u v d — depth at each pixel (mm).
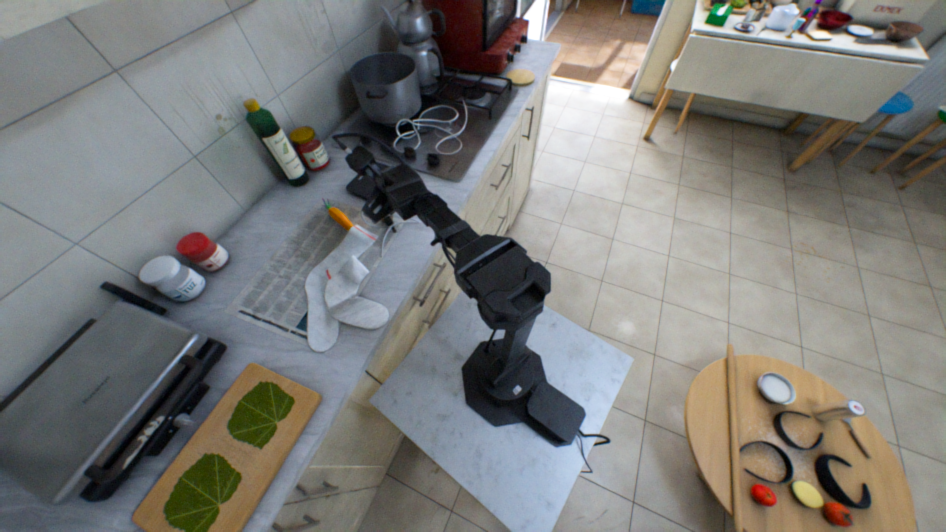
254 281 820
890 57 1613
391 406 748
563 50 3296
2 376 613
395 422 729
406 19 1052
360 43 1141
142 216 730
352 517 1085
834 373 1506
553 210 2116
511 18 1370
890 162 2254
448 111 1189
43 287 624
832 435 1172
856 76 1697
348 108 1191
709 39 1820
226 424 619
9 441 536
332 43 1035
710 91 2010
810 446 1156
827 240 1914
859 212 2021
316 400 638
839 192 2118
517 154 1508
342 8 1026
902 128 2123
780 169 2253
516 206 1982
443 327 850
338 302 762
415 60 1132
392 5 1222
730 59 1851
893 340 1580
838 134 2079
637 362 1564
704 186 2188
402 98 1030
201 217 846
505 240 450
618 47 3292
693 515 1241
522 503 641
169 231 789
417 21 1056
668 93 2171
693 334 1630
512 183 1625
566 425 666
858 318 1647
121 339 629
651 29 3486
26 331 622
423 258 842
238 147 873
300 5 899
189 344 623
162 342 623
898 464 1118
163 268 729
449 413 736
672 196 2148
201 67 738
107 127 631
